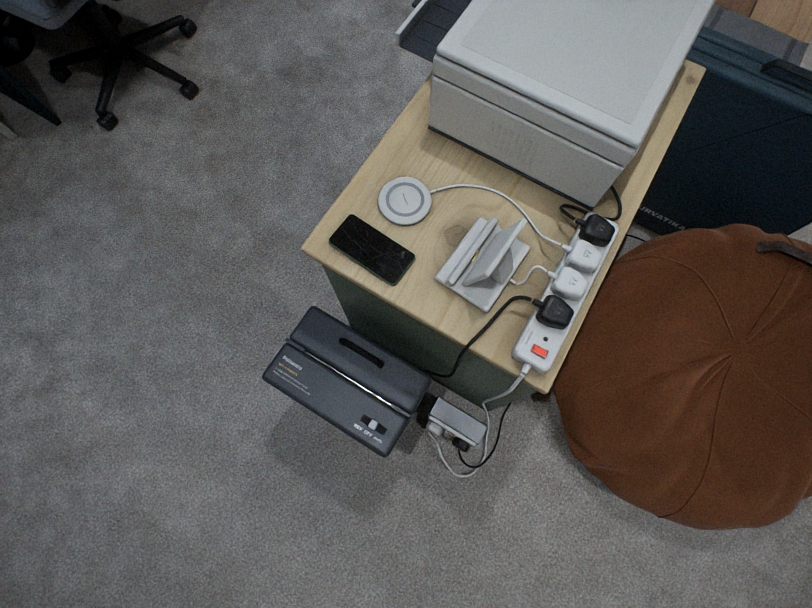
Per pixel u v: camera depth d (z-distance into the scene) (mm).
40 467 1244
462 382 1127
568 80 686
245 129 1617
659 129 892
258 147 1593
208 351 1356
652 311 1035
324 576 1172
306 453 1268
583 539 1211
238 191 1535
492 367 835
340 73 1706
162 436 1276
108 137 1595
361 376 968
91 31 1751
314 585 1165
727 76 976
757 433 1036
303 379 964
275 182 1549
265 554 1186
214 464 1255
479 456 1274
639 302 1051
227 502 1224
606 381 1069
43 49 1718
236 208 1514
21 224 1480
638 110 671
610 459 1086
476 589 1169
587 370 1108
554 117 689
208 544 1191
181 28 1710
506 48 704
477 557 1193
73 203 1509
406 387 963
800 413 1021
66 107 1633
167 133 1605
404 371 973
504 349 744
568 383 1160
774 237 1027
